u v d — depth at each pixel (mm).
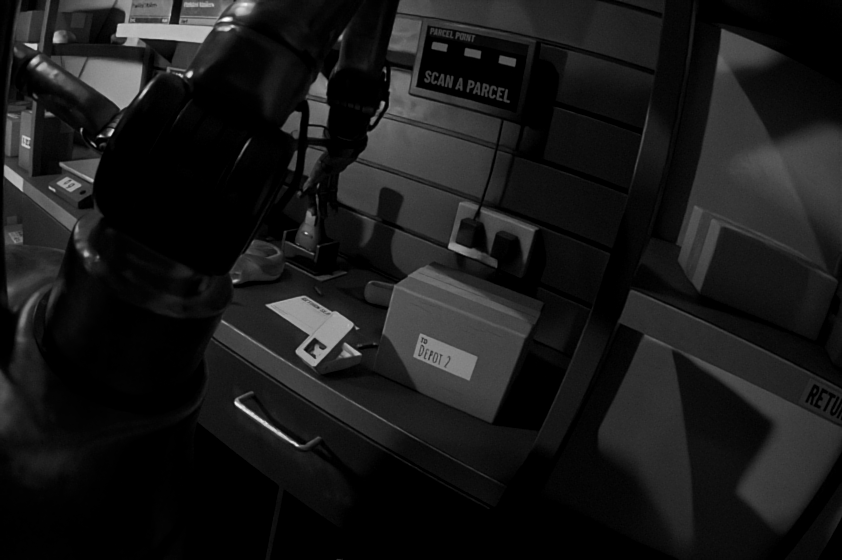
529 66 762
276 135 339
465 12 851
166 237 333
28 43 1211
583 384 481
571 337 833
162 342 349
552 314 851
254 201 317
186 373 393
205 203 314
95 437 327
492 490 533
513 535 929
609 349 774
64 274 348
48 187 1178
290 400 707
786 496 567
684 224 696
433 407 653
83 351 346
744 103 588
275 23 329
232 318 783
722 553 654
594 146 758
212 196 314
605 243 773
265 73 325
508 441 601
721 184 642
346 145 745
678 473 731
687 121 663
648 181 413
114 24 1592
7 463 275
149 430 364
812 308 383
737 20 549
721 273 439
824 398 295
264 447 762
